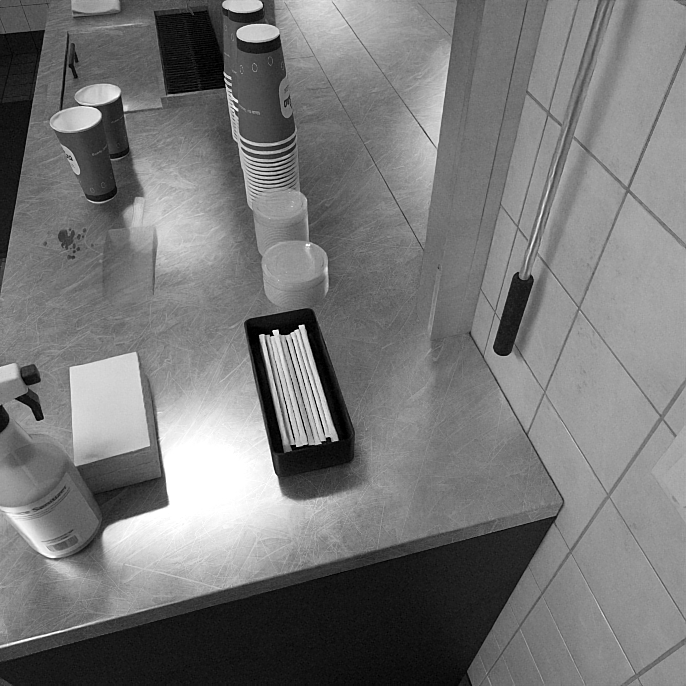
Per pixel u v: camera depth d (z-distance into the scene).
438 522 0.760
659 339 0.551
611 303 0.610
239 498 0.782
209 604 0.721
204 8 1.884
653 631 0.646
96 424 0.770
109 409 0.785
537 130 0.681
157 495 0.784
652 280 0.545
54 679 0.767
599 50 0.511
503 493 0.787
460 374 0.922
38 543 0.692
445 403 0.885
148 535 0.748
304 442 0.798
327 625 0.890
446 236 0.817
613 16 0.530
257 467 0.813
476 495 0.785
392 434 0.848
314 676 1.075
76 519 0.695
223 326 0.990
